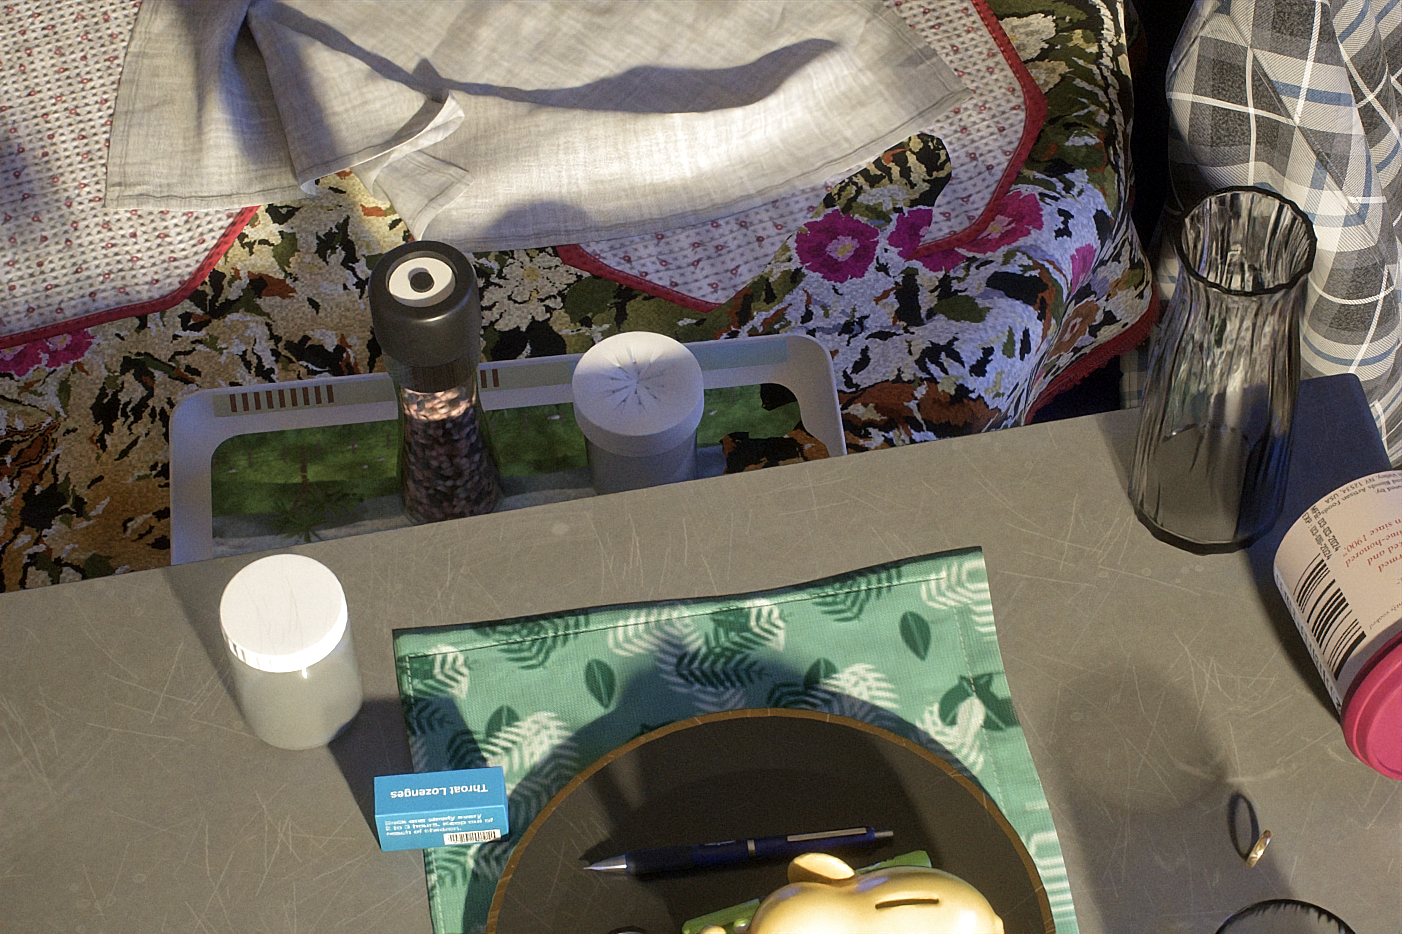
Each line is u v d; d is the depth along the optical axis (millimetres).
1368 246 2078
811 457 1958
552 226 2073
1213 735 1679
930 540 1750
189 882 1642
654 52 2155
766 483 1773
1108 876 1635
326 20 2177
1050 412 2332
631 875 1633
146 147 2114
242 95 2132
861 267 2050
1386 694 1589
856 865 1634
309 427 1986
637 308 2037
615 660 1710
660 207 2080
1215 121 2056
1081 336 2172
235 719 1695
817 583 1735
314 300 2045
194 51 2161
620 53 2155
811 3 2177
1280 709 1687
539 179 2088
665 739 1668
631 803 1654
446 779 1632
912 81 2135
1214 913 1622
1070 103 2103
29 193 2098
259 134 2120
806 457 1959
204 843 1654
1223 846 1643
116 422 1995
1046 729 1683
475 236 2070
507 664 1710
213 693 1704
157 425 1993
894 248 2057
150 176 2101
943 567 1739
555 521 1761
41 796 1671
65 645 1722
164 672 1712
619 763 1661
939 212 2073
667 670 1706
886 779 1658
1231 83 2047
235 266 2062
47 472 1973
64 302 2047
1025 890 1616
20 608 1736
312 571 1642
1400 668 1585
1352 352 2134
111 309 2043
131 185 2098
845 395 1989
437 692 1701
